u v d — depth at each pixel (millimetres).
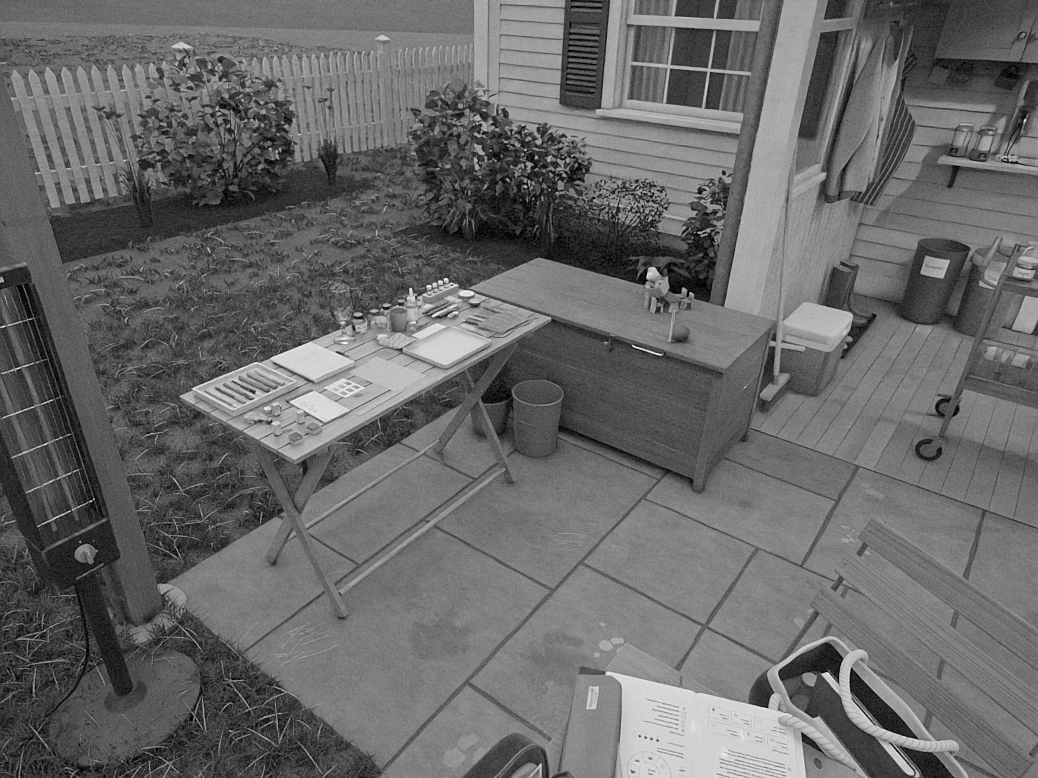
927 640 1337
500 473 2831
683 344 2728
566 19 5283
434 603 2328
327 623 2245
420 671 2100
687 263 4626
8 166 1566
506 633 2230
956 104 4141
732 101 5101
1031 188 4089
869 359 3980
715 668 2143
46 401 1574
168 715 1929
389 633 2218
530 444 3026
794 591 2426
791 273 3699
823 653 1357
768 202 2885
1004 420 3451
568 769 1031
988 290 4137
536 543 2591
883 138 3652
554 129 5732
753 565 2529
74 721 1908
